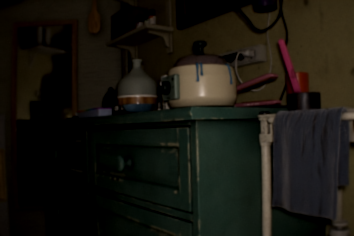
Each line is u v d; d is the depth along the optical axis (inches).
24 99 72.74
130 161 35.18
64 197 52.13
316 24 38.51
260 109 30.72
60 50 73.60
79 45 74.14
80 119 44.11
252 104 34.51
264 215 28.15
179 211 29.12
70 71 73.58
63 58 73.58
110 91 48.94
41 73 73.17
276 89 43.28
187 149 28.09
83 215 46.02
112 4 74.90
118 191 37.46
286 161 23.72
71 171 48.76
